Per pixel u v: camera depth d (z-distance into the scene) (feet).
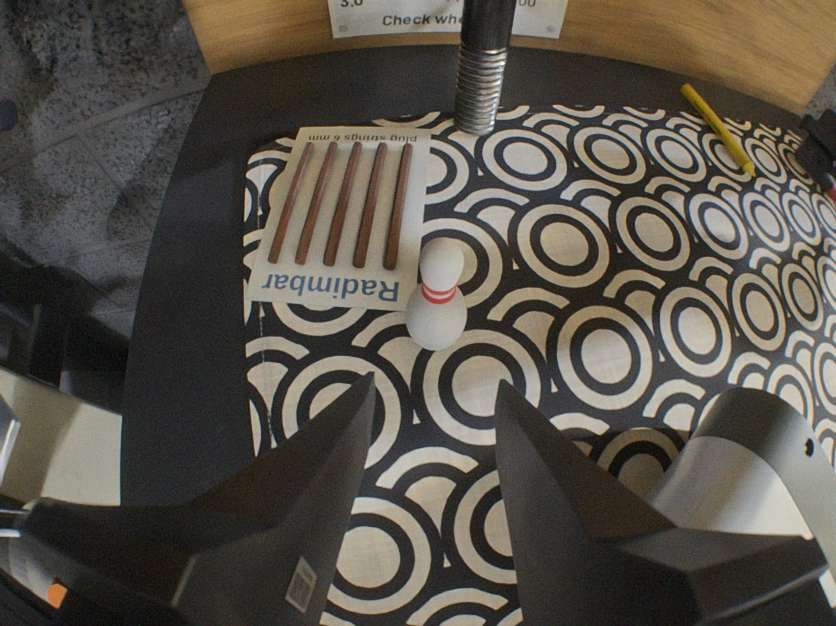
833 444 0.511
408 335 0.613
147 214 1.560
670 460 0.533
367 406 0.305
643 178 0.741
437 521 0.514
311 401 0.576
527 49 0.939
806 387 0.563
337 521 0.254
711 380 0.578
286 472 0.206
